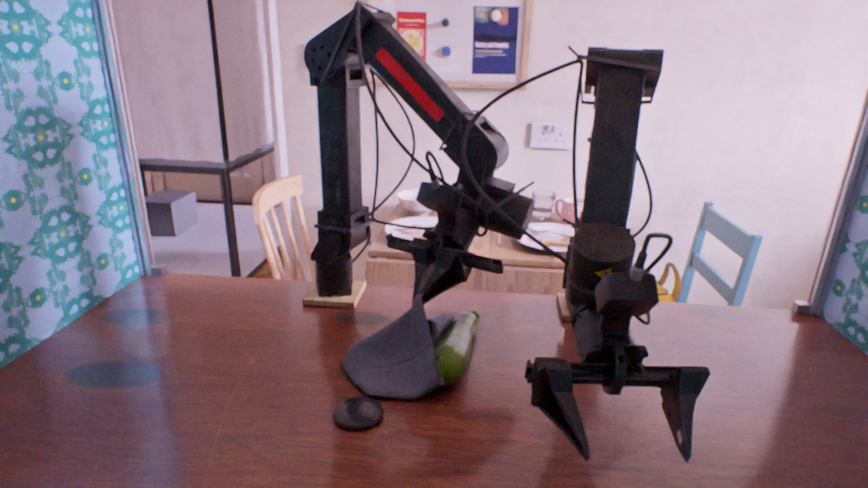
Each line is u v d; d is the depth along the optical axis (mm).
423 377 675
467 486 551
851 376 763
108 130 892
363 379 692
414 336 707
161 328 824
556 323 880
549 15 1821
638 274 489
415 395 673
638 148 1947
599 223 582
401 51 744
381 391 676
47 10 757
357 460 580
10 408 640
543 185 2022
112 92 886
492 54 1868
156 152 2435
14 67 710
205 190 4606
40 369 715
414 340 707
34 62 740
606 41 1834
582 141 1955
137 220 960
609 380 534
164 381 699
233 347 781
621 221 639
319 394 685
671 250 2068
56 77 779
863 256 841
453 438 617
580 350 560
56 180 790
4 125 700
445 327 763
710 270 1804
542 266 1586
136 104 2350
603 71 648
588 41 1839
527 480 561
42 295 776
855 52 1784
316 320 863
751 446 621
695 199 1994
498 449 603
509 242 1715
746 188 1965
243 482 546
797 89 1837
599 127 647
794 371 771
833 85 1823
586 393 705
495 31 1841
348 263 909
